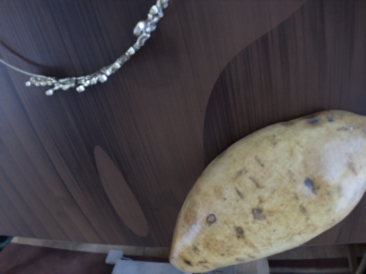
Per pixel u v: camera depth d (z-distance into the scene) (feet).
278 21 0.351
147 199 0.597
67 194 0.646
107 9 0.386
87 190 0.621
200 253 0.387
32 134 0.557
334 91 0.387
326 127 0.339
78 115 0.505
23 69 0.471
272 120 0.435
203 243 0.378
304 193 0.323
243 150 0.372
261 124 0.443
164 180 0.554
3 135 0.579
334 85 0.383
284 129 0.363
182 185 0.553
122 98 0.467
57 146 0.562
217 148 0.486
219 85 0.421
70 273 4.763
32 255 5.289
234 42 0.380
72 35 0.418
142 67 0.428
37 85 0.447
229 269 3.910
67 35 0.420
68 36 0.420
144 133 0.499
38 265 5.042
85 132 0.525
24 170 0.631
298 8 0.336
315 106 0.407
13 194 0.702
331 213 0.326
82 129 0.522
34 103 0.510
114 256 4.847
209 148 0.490
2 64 0.473
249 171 0.351
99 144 0.535
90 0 0.382
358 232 0.538
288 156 0.338
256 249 0.358
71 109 0.500
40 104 0.508
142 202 0.605
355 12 0.322
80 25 0.407
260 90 0.412
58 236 0.772
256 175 0.345
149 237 0.676
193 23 0.376
